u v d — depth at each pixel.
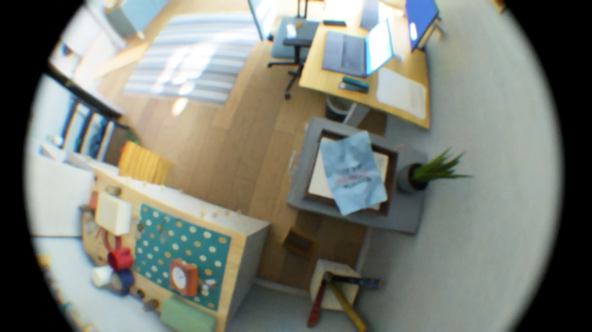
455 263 0.514
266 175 1.583
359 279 1.077
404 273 0.821
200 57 1.784
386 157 0.790
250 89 1.711
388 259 1.035
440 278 0.560
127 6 1.257
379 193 0.753
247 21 1.876
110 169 1.191
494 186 0.424
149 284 0.593
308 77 0.913
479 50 0.483
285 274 1.455
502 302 0.229
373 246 1.308
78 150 1.086
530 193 0.256
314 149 0.894
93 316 0.294
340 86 0.901
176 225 0.638
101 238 0.615
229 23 1.875
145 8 1.587
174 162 1.597
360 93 0.902
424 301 0.587
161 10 2.029
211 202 1.544
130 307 0.498
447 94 0.782
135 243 0.621
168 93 1.711
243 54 1.779
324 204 0.855
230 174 1.582
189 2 2.022
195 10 1.967
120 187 0.658
